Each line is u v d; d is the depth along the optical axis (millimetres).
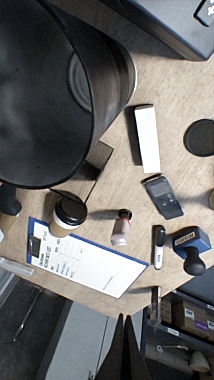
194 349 1647
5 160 136
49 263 553
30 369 1364
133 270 480
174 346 1651
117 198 364
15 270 602
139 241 420
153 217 372
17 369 1336
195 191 319
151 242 413
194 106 248
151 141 262
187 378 1741
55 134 194
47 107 211
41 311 1668
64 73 250
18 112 169
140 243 423
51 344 1366
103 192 363
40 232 474
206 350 1606
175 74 232
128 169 324
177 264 437
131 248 439
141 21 157
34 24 135
